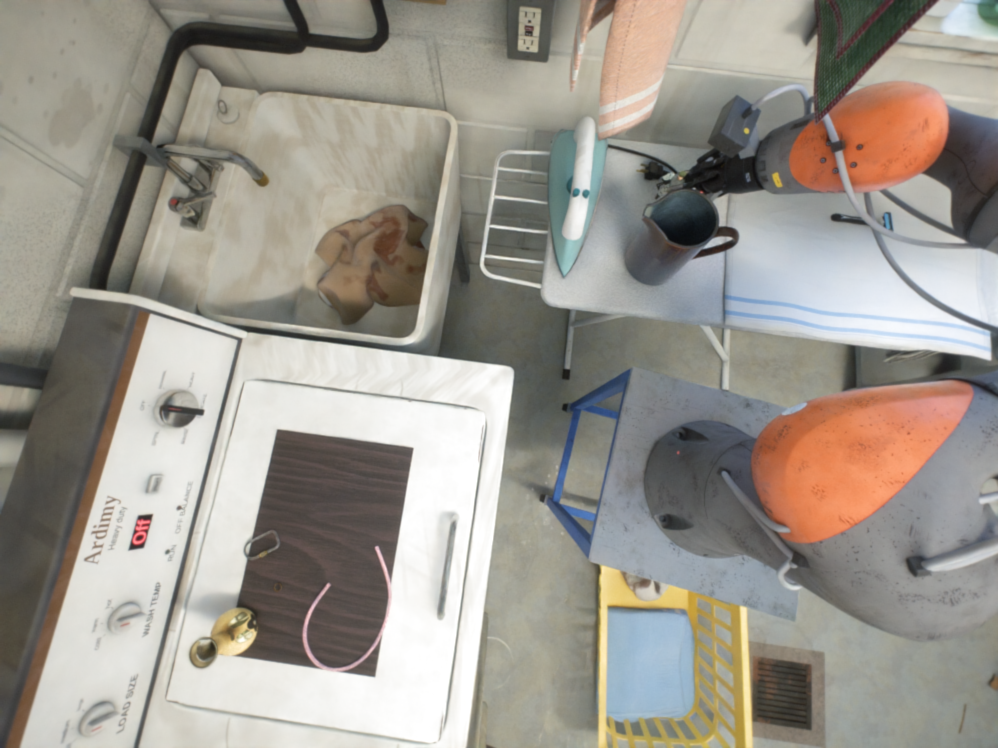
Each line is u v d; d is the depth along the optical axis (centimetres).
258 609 70.6
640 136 97.0
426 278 87.8
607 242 87.1
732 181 70.7
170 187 87.0
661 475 76.0
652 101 43.1
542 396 169.3
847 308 83.8
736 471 61.2
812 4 65.8
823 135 57.0
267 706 68.2
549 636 152.9
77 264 73.4
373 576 71.5
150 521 66.7
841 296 84.4
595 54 79.3
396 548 72.4
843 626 153.2
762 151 65.2
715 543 67.4
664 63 38.3
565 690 149.6
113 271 80.0
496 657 151.7
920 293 55.2
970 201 49.7
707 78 80.5
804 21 68.4
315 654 69.3
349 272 115.1
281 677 69.0
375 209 125.6
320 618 70.3
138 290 82.8
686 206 74.3
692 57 76.8
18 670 53.8
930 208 87.9
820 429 42.4
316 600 70.4
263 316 106.3
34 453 58.8
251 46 81.6
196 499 73.4
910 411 40.3
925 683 149.7
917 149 50.8
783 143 62.1
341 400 77.5
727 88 82.0
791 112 85.4
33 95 63.9
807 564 43.7
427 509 73.8
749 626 153.3
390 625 70.4
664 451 78.2
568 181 80.6
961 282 84.7
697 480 66.8
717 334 173.9
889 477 38.5
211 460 75.6
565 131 83.8
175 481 70.0
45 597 55.6
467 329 174.6
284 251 111.7
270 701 68.3
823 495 40.7
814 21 68.2
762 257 85.9
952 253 85.9
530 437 166.3
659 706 144.4
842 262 85.8
